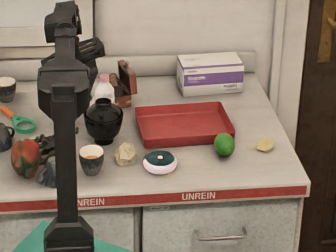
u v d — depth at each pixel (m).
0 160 2.008
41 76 1.446
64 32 1.599
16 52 2.377
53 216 1.922
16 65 2.383
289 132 2.615
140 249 2.021
